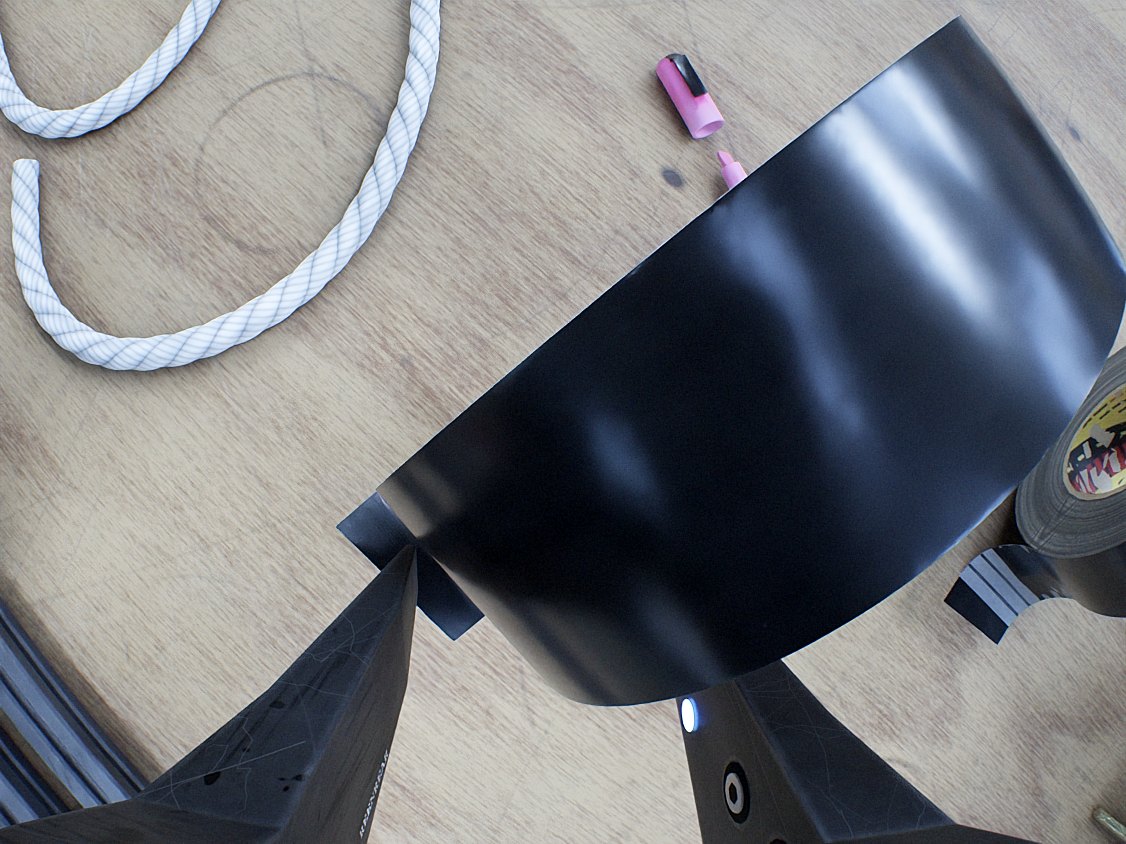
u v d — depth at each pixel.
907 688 0.271
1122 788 0.277
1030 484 0.271
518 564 0.080
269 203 0.266
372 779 0.096
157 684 0.244
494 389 0.070
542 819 0.253
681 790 0.259
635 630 0.076
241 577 0.252
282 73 0.272
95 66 0.264
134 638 0.245
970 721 0.272
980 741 0.272
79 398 0.251
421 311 0.267
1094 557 0.208
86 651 0.242
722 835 0.093
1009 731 0.274
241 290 0.262
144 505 0.250
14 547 0.243
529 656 0.097
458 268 0.270
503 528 0.078
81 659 0.241
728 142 0.286
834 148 0.059
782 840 0.076
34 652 0.233
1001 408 0.062
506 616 0.091
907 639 0.273
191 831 0.058
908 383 0.061
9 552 0.242
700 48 0.290
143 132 0.264
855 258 0.060
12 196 0.255
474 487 0.077
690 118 0.274
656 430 0.066
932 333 0.061
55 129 0.249
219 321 0.248
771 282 0.061
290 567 0.254
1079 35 0.319
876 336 0.061
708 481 0.066
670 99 0.286
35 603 0.241
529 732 0.256
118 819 0.056
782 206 0.060
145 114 0.264
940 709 0.271
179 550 0.250
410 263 0.269
